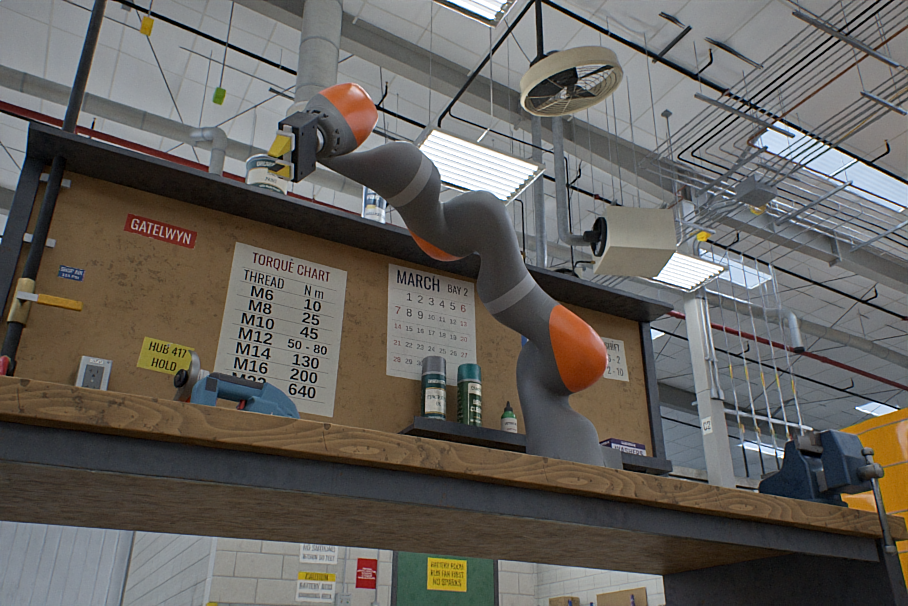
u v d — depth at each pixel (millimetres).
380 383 2092
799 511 1643
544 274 2361
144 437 1102
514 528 1711
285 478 1178
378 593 7340
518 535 1784
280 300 2042
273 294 2039
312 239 2159
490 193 1844
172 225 1978
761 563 2023
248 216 2079
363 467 1243
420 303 2252
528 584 8129
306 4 8433
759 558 2034
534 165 7444
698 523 1538
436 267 2322
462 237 1834
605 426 2415
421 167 1718
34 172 1851
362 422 2024
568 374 1889
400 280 2248
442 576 7690
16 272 1763
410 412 2102
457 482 1315
